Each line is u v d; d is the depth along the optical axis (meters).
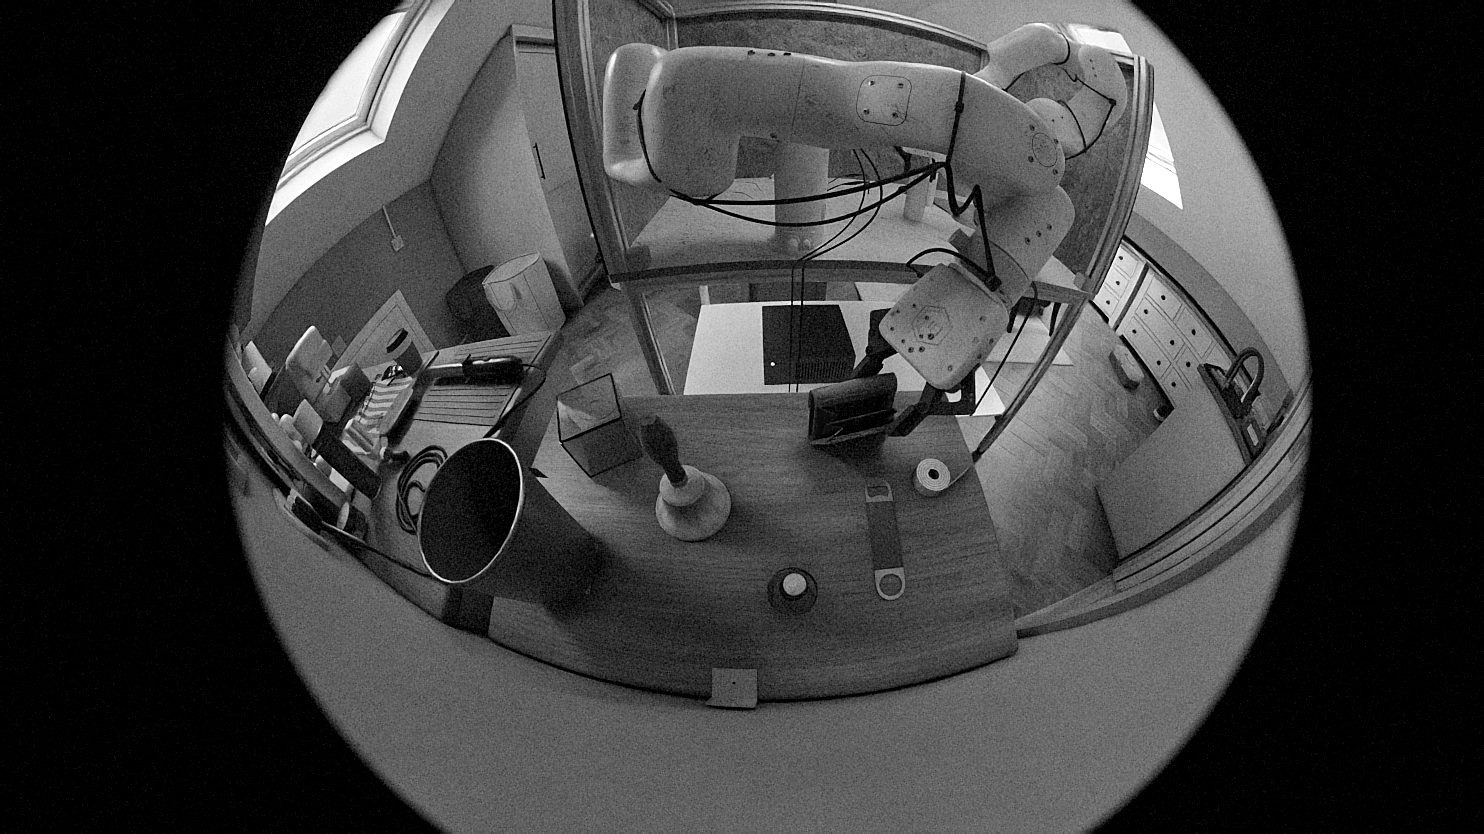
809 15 0.557
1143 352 1.477
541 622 0.245
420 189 0.975
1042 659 0.152
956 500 0.333
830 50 0.668
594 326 1.802
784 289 1.588
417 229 1.072
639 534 0.321
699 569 0.298
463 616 0.230
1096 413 1.262
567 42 0.219
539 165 1.280
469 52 0.429
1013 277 0.225
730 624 0.262
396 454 0.306
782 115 0.182
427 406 0.392
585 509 0.337
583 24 0.208
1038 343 1.630
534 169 1.220
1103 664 0.075
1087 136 0.256
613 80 0.197
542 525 0.206
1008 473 1.100
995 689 0.131
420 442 0.346
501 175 1.188
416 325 1.232
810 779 0.068
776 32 0.618
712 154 0.214
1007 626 0.230
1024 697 0.094
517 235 1.508
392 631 0.079
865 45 0.637
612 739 0.091
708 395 0.447
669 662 0.235
